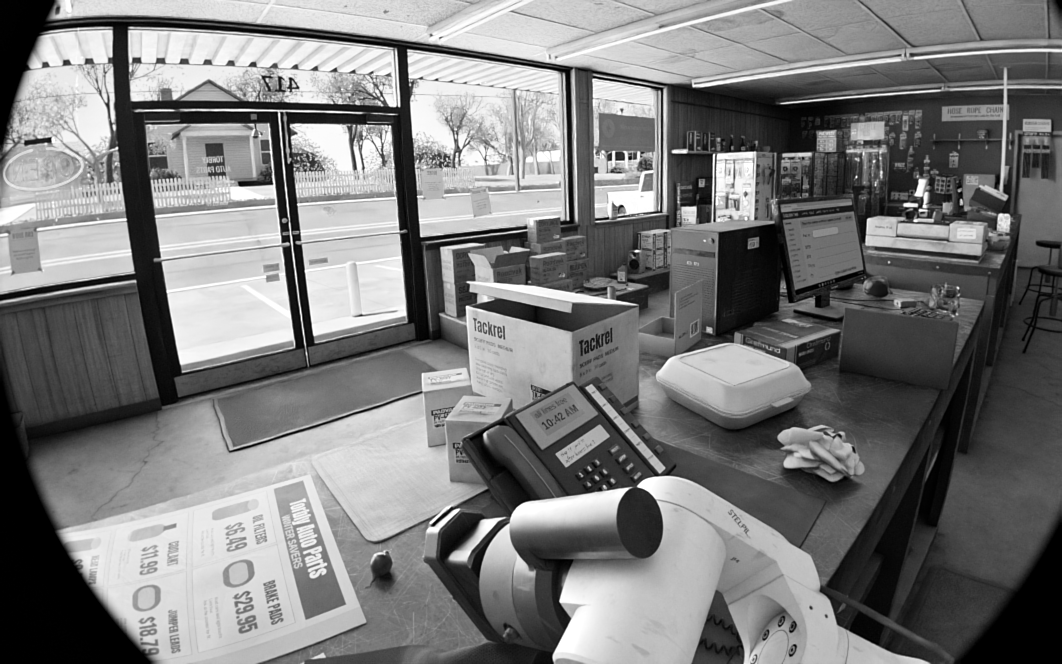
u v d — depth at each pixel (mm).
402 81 4077
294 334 3770
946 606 1403
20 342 2463
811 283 1468
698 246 1366
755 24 3761
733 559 275
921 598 1467
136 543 561
